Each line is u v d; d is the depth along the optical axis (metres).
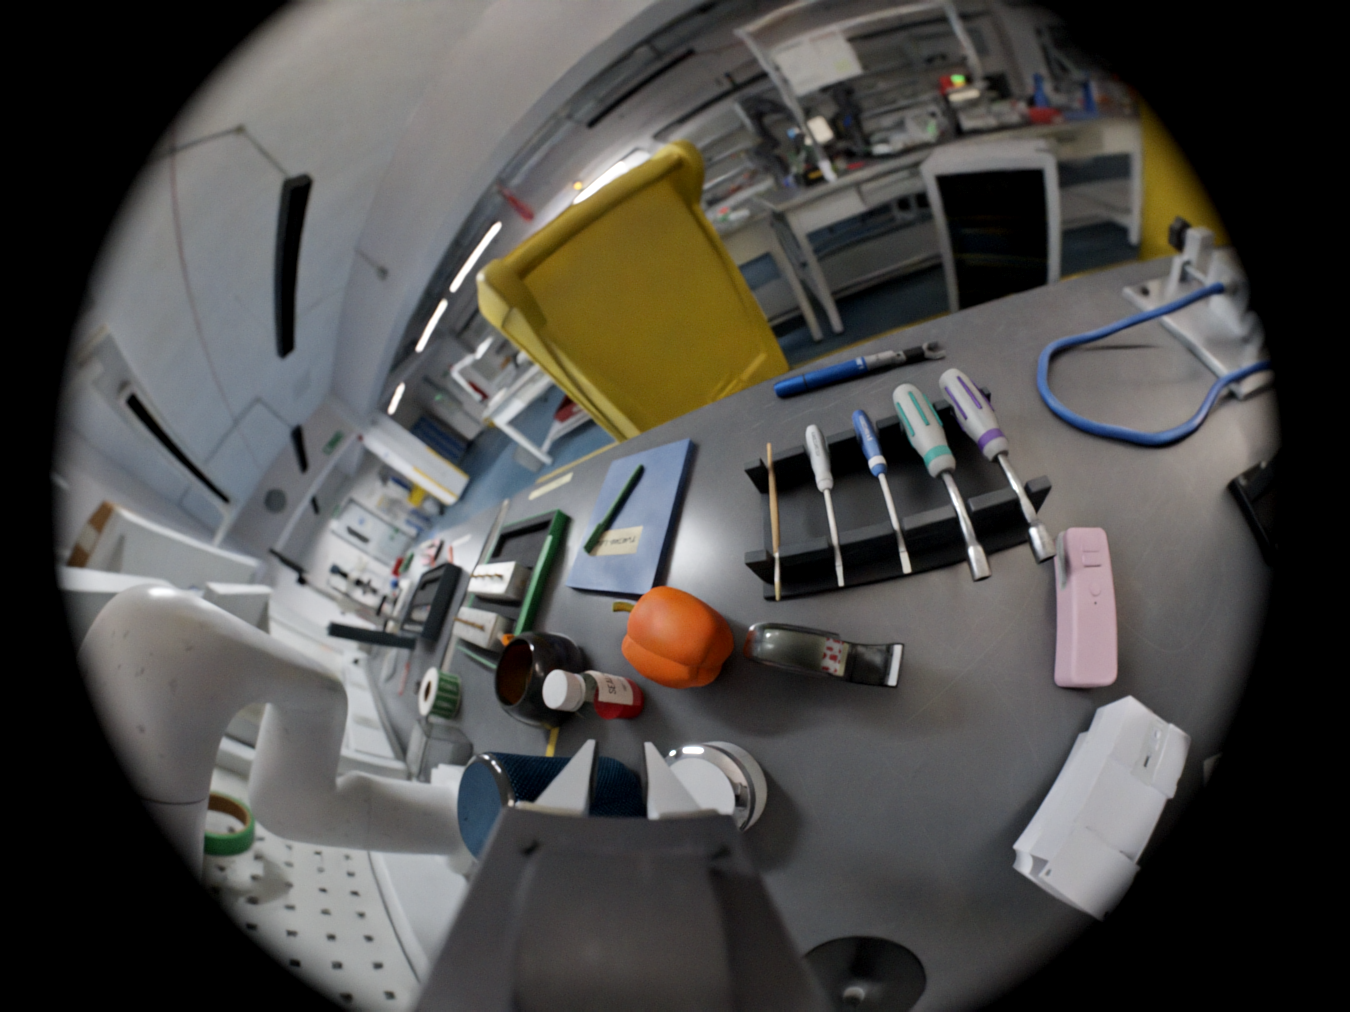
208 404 0.889
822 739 0.156
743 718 0.196
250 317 0.959
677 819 0.063
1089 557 0.084
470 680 0.426
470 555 0.732
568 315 0.860
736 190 2.916
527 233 3.964
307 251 1.130
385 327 2.464
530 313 0.729
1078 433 0.126
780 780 0.153
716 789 0.145
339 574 0.869
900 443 0.222
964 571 0.158
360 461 5.491
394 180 1.280
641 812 0.170
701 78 1.936
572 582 0.391
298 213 0.526
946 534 0.163
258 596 0.426
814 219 1.143
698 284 1.031
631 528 0.381
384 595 0.833
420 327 4.946
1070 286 0.153
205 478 0.439
